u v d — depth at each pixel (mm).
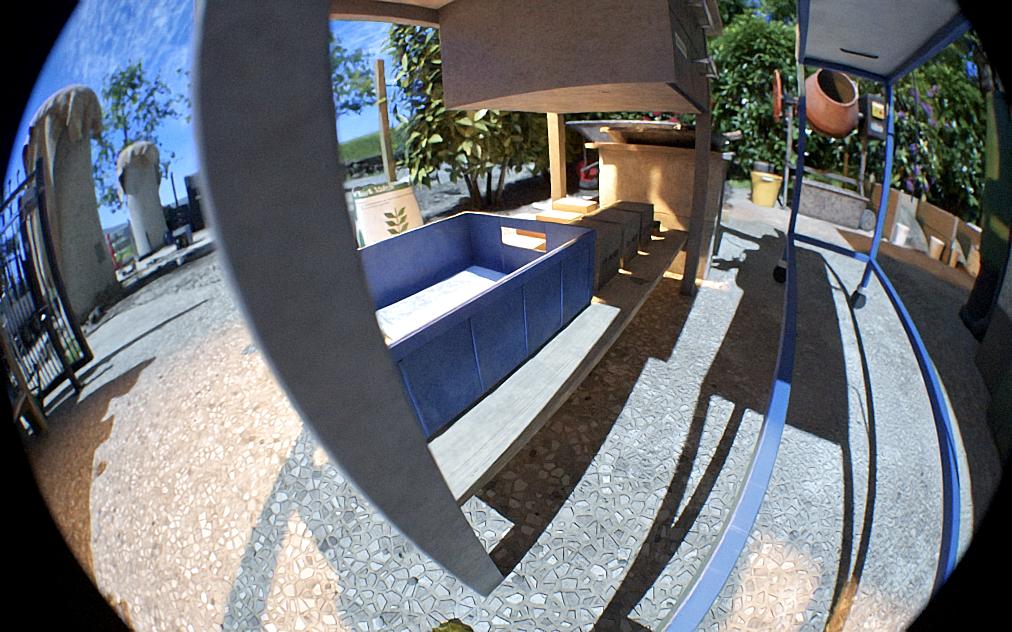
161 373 571
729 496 330
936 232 969
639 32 322
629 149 936
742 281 951
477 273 627
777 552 214
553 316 417
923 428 210
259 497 333
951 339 330
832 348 556
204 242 2861
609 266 567
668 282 988
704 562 147
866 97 1131
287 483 376
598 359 403
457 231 608
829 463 301
